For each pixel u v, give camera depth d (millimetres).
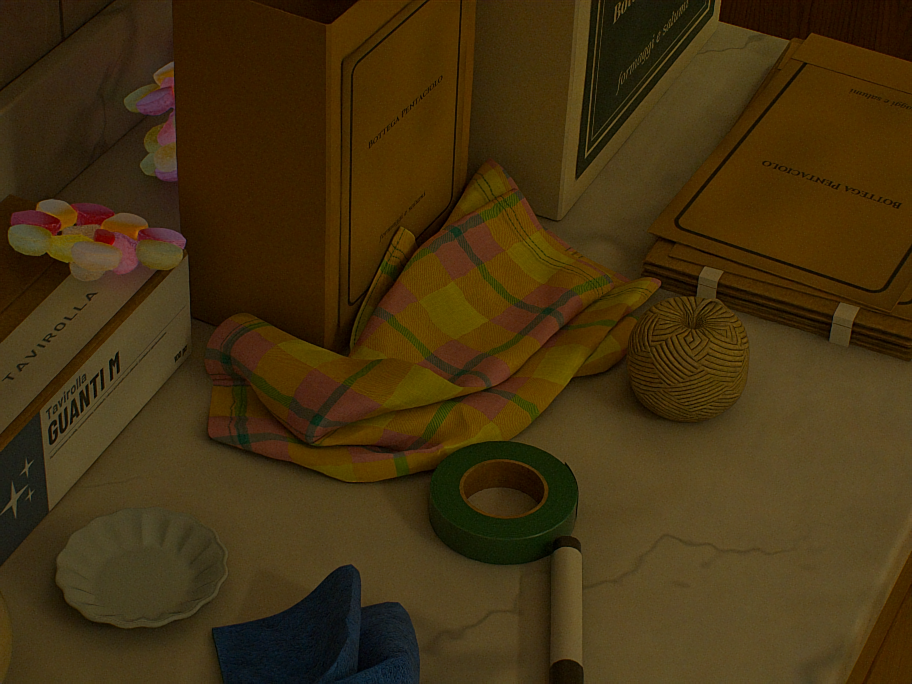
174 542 1214
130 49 1498
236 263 1330
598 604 1199
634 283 1397
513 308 1369
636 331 1303
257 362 1295
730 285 1392
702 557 1230
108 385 1257
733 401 1304
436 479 1242
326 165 1254
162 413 1305
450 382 1267
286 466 1274
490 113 1444
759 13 1993
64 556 1190
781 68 1588
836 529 1252
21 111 1400
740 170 1483
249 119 1264
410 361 1306
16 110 1394
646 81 1542
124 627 1151
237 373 1317
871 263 1408
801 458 1297
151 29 1515
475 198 1422
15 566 1203
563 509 1227
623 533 1242
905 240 1428
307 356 1292
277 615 1173
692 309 1307
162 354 1310
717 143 1550
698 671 1164
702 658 1171
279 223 1295
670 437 1307
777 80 1572
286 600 1192
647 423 1316
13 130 1398
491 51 1417
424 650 1168
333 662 1099
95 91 1473
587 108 1444
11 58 1398
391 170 1329
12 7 1381
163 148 1456
